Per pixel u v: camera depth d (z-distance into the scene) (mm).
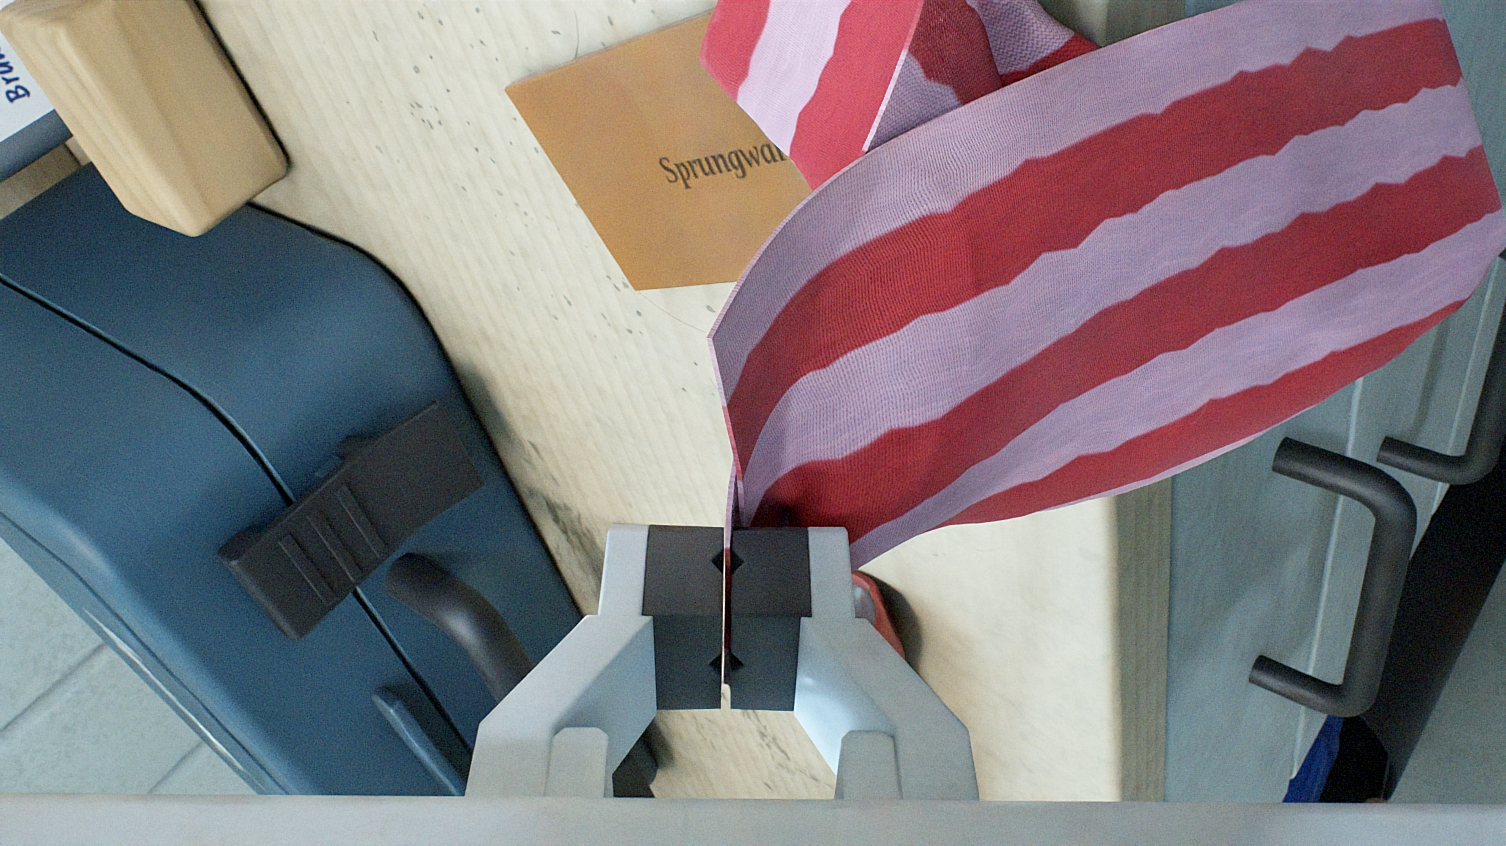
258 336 384
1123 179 178
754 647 152
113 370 386
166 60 355
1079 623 295
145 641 408
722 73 222
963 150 160
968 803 120
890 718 136
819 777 484
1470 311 559
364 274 401
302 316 390
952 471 171
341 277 399
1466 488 1063
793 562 155
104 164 380
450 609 418
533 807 118
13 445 370
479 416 447
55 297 422
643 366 343
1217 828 118
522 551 483
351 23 315
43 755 631
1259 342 208
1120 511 264
